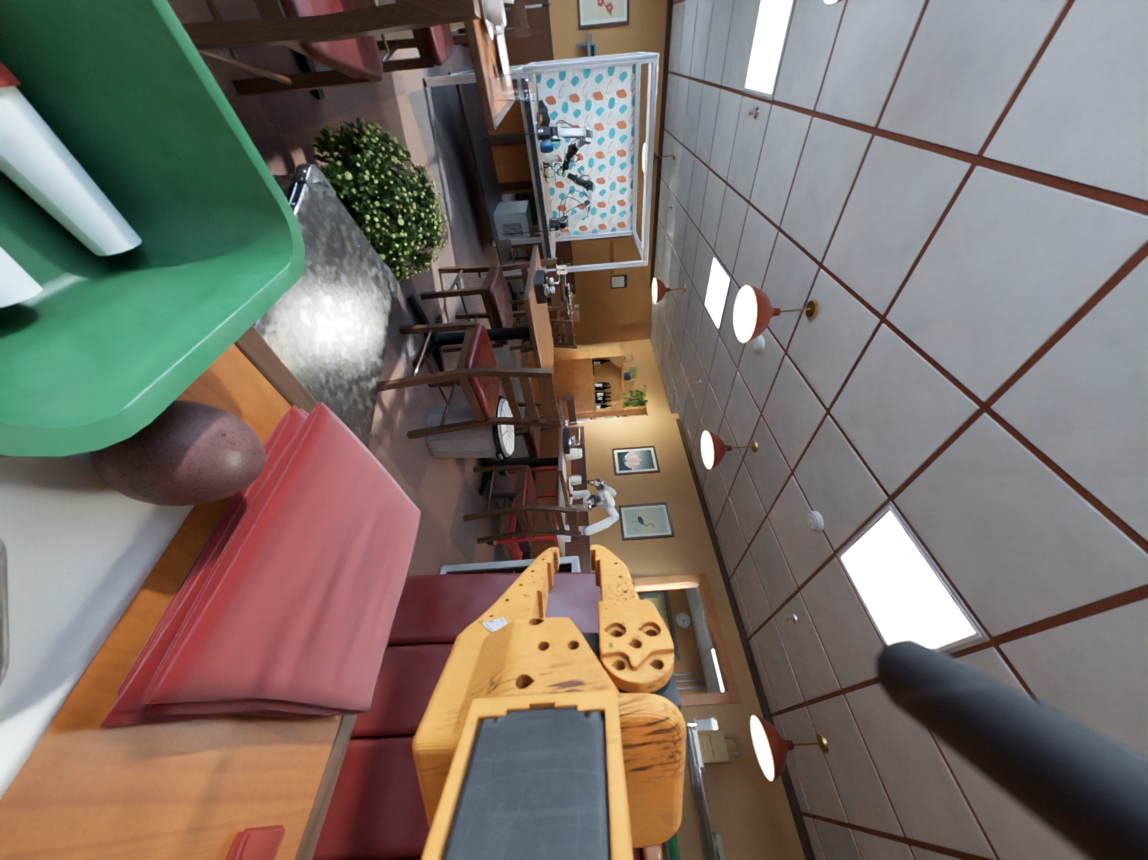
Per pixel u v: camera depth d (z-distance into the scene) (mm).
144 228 210
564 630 103
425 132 2512
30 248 174
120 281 193
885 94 1606
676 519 4667
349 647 322
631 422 5893
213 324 177
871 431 1830
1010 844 1328
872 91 1673
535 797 57
